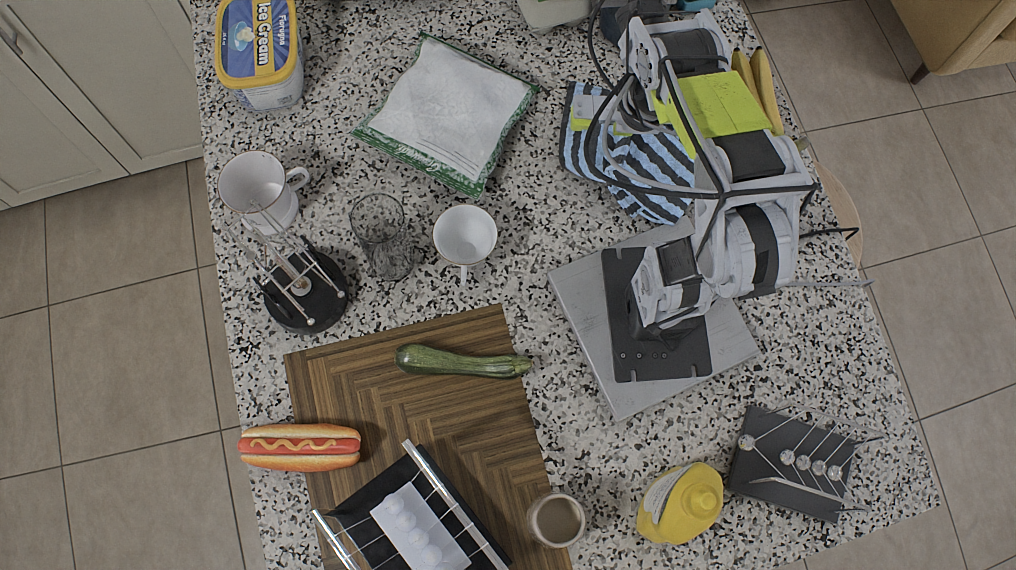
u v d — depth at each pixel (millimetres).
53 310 1868
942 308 1950
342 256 970
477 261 902
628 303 935
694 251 677
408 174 1011
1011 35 1842
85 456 1751
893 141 2116
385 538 822
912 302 1953
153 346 1848
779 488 877
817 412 797
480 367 903
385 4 1102
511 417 910
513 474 888
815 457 890
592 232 992
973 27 1805
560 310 956
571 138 1006
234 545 1701
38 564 1658
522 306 956
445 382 921
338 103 1043
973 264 1997
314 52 1070
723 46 654
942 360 1902
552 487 885
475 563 816
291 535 856
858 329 960
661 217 976
